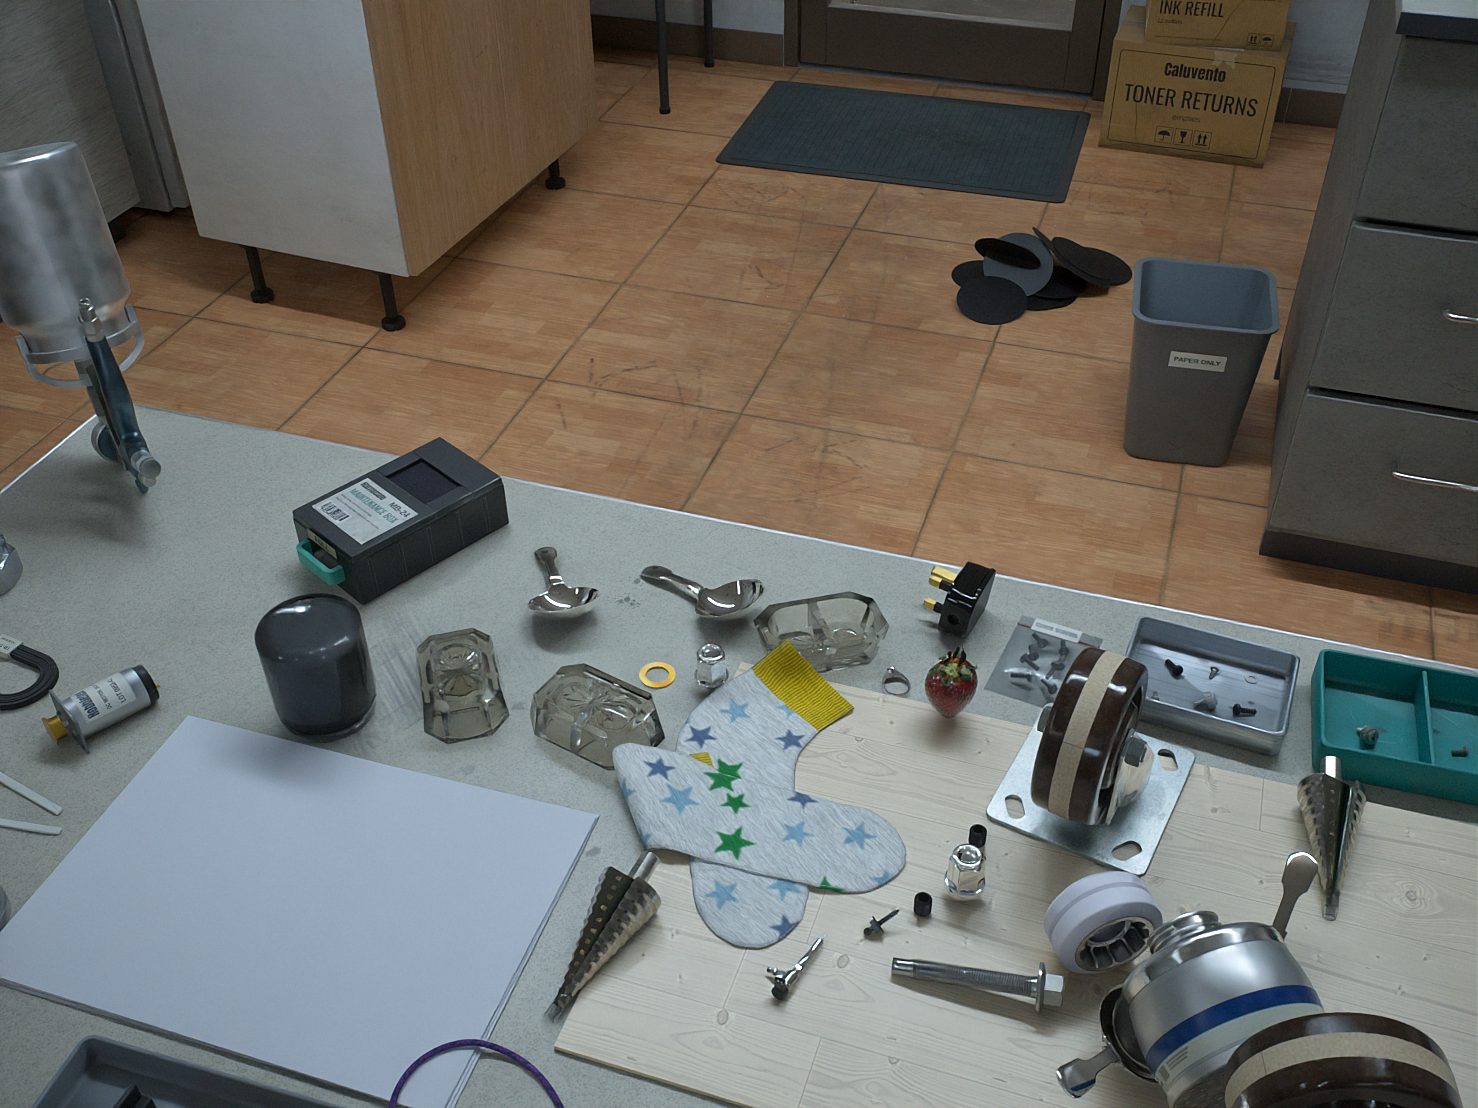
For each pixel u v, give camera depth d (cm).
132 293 309.5
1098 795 81.2
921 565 109.8
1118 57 347.8
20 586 109.1
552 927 84.4
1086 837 88.2
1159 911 78.7
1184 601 227.7
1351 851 87.6
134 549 112.4
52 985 81.2
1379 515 218.0
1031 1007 79.5
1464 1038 77.7
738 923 83.7
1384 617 224.2
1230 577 232.1
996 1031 78.3
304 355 288.8
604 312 300.8
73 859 88.2
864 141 365.7
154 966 82.1
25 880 87.5
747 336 292.5
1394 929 83.2
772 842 88.0
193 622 105.7
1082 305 300.7
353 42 254.5
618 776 91.4
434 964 82.0
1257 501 247.7
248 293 308.9
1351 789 87.9
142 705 97.6
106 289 111.6
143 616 106.2
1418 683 96.9
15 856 88.9
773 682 98.4
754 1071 76.6
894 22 391.9
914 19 389.7
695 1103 75.6
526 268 316.2
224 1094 75.8
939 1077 76.2
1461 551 217.2
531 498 116.9
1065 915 78.4
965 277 310.3
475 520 111.3
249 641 104.0
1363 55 226.2
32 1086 76.8
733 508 247.9
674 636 103.9
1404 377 203.7
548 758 94.8
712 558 110.7
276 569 110.3
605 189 346.8
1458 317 192.6
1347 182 210.5
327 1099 76.1
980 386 277.0
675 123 377.2
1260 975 69.8
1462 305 195.0
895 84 396.3
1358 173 197.7
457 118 282.2
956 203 338.6
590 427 267.7
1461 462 208.6
